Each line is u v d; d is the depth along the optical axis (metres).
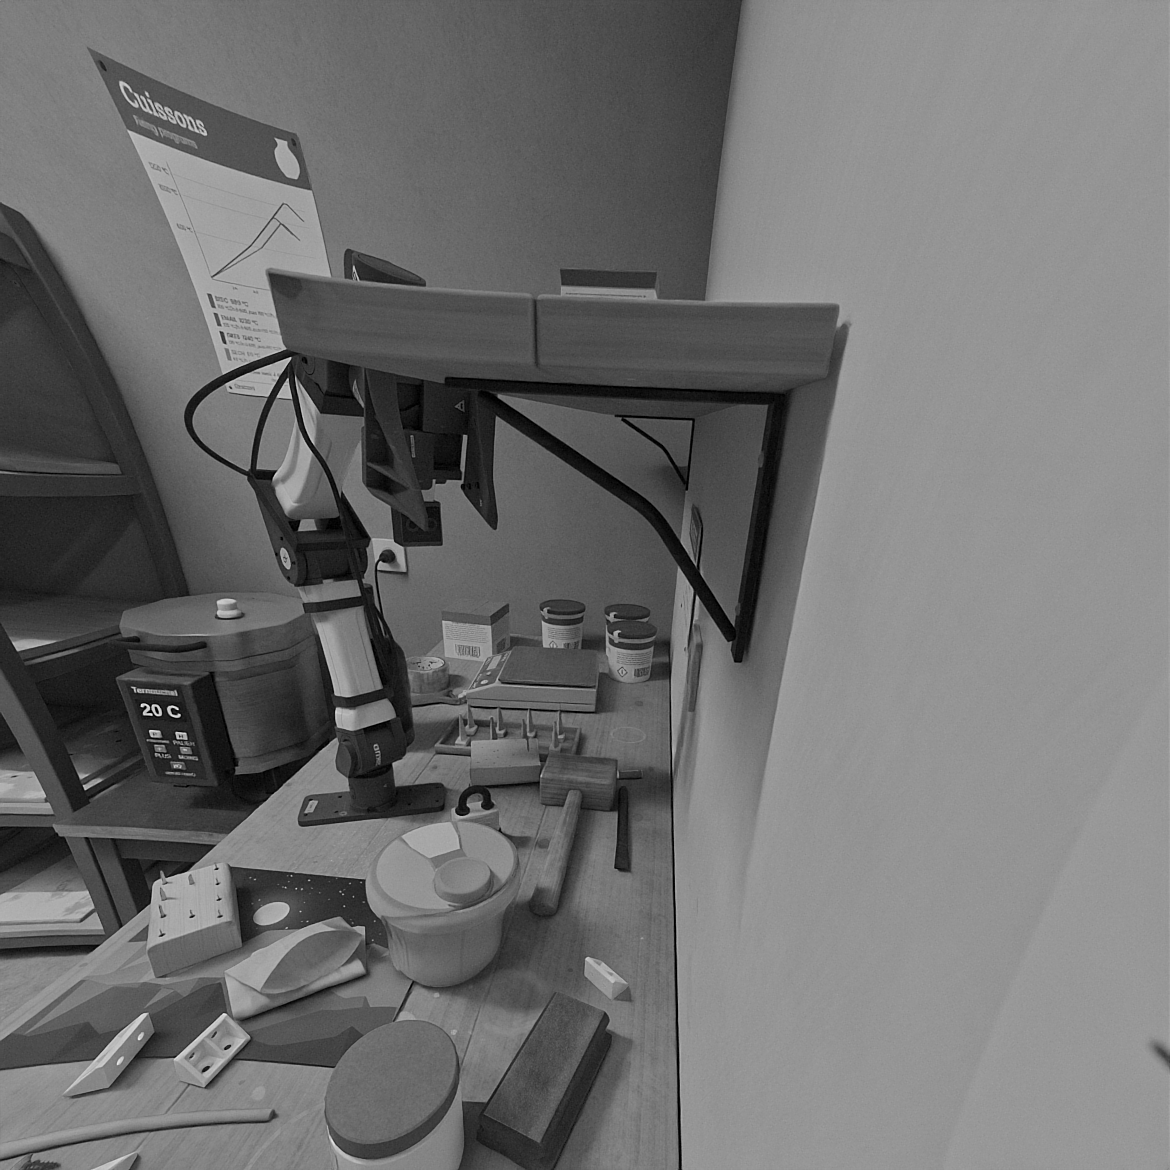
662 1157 0.510
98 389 1.542
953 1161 0.100
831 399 0.228
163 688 1.311
